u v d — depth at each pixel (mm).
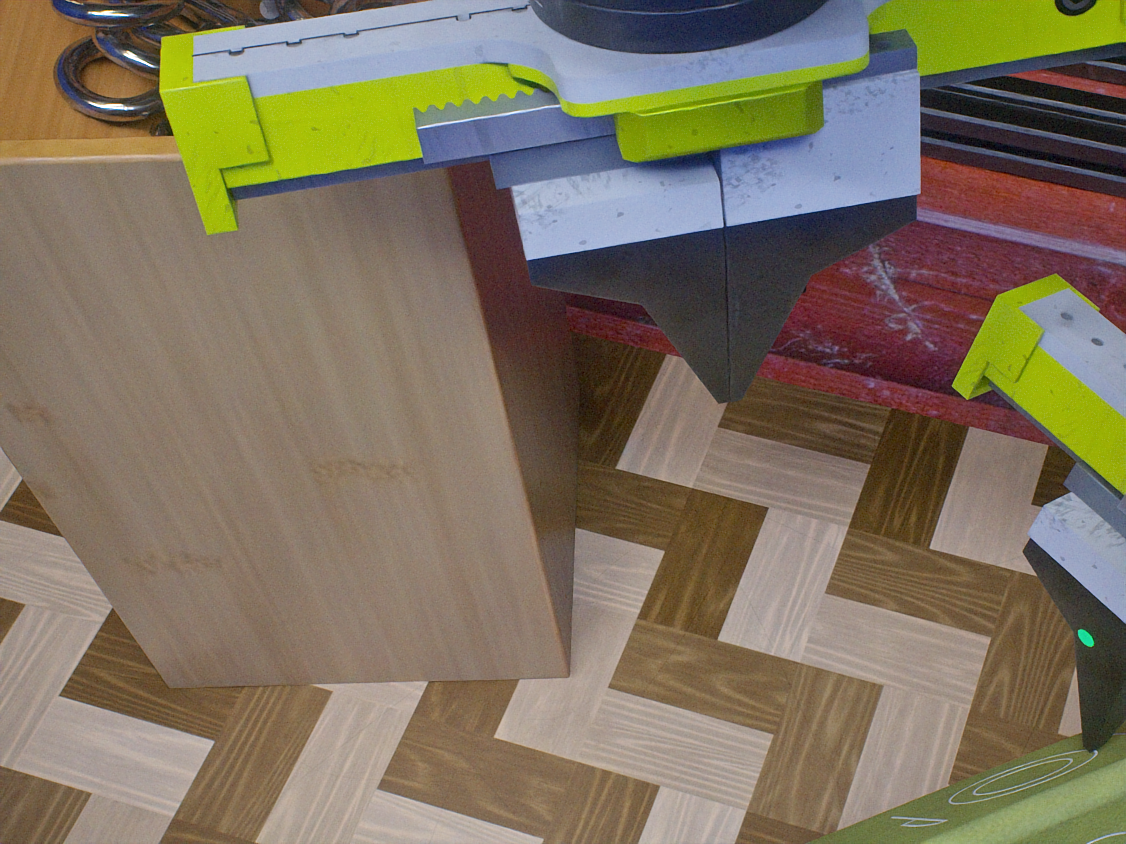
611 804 622
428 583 585
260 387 488
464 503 541
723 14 316
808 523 680
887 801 618
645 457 700
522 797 625
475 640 621
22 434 507
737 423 707
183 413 498
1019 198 768
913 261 752
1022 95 760
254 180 342
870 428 703
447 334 467
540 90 337
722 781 625
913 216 364
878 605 660
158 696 652
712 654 652
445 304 456
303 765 635
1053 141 749
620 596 666
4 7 495
